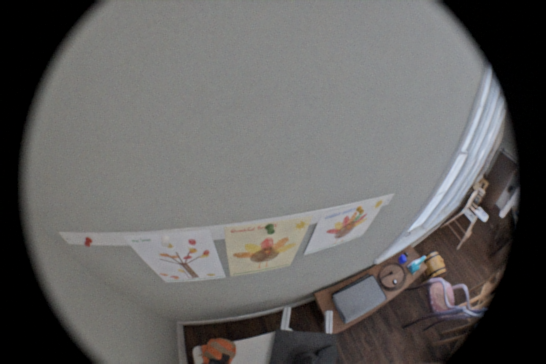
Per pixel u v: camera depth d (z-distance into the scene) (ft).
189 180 0.840
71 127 0.430
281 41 0.546
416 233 4.244
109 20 0.259
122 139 0.590
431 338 2.467
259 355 2.067
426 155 1.391
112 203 0.758
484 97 1.675
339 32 0.548
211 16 0.415
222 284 1.805
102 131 0.525
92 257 0.973
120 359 0.845
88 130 0.487
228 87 0.621
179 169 0.784
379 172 1.268
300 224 1.339
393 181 1.444
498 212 8.458
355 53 0.626
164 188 0.821
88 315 0.792
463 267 4.446
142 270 1.258
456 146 1.611
